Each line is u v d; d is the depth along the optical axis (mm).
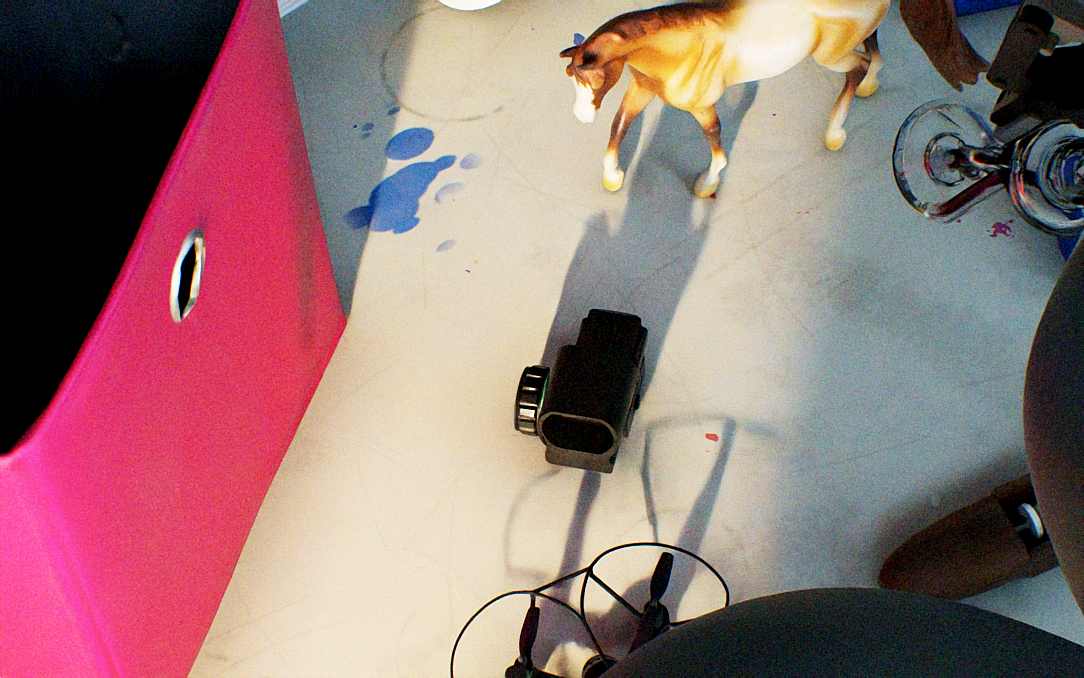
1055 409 570
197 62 1191
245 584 1256
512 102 1407
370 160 1392
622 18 1235
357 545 1263
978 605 1223
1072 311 572
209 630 1243
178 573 1162
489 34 1435
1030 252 1331
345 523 1271
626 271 1341
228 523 1217
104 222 1325
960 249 1335
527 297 1336
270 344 1219
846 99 1349
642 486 1271
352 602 1246
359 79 1423
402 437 1295
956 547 1212
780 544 1248
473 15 1443
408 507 1273
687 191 1367
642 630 1191
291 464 1291
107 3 1175
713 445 1281
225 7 1153
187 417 1132
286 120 1169
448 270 1349
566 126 1396
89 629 1085
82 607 1070
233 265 1145
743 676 457
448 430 1296
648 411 1294
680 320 1323
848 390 1293
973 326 1309
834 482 1265
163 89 1216
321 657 1231
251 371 1203
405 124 1404
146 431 1080
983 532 1215
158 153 1253
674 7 1250
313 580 1254
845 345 1308
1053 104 947
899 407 1286
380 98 1415
